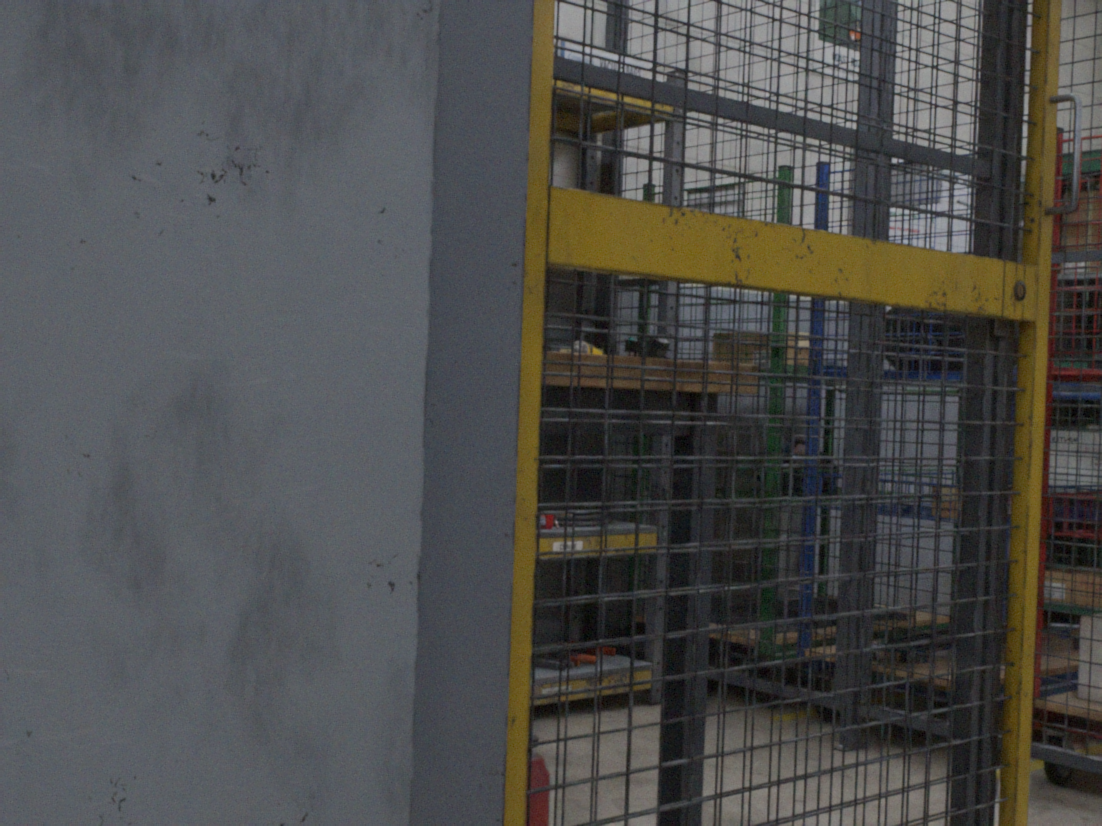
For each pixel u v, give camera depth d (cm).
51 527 103.3
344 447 118.4
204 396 110.4
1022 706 200.5
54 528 103.5
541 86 139.3
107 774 106.6
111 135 105.1
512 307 135.7
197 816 111.3
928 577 534.5
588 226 144.0
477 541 134.0
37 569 102.8
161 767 109.3
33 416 102.2
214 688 111.8
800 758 333.9
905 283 179.1
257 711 114.2
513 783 140.1
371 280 119.4
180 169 108.6
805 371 385.0
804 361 404.4
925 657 348.0
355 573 119.4
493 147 133.6
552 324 409.2
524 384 139.2
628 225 147.6
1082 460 554.7
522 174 136.0
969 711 200.5
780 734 168.3
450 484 131.7
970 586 200.7
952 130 186.8
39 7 101.5
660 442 384.1
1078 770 332.3
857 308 344.4
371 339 119.6
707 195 401.0
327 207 116.6
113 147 105.2
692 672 165.0
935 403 533.6
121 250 105.9
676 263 152.4
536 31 138.7
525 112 135.9
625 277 427.3
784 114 170.4
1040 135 199.3
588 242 144.0
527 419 139.6
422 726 130.6
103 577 105.9
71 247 103.5
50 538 103.3
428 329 123.2
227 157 110.9
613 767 319.4
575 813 282.8
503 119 134.2
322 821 118.3
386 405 120.8
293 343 115.1
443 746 132.2
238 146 111.5
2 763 101.7
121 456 106.4
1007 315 194.5
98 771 106.2
